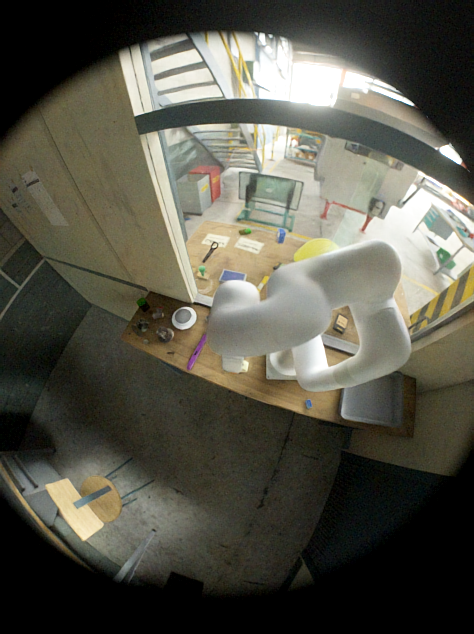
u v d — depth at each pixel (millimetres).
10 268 911
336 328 675
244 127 2014
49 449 1063
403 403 464
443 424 402
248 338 209
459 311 250
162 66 1024
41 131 209
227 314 224
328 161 1794
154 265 633
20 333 1128
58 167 321
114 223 493
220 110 169
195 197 2466
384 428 468
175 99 1563
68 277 1356
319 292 184
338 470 1006
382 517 416
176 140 2088
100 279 1015
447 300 815
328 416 528
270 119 163
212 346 238
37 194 449
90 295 1555
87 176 342
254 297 256
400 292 769
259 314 196
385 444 709
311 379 334
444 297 851
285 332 191
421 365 454
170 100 1487
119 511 624
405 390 522
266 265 884
